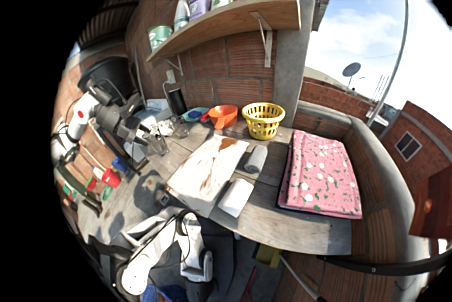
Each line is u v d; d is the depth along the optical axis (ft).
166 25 0.542
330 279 0.382
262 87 1.413
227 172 0.934
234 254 1.472
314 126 1.535
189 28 0.480
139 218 1.378
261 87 1.413
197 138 1.309
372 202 0.554
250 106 1.374
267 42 0.918
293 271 0.740
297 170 0.724
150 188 2.400
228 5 0.332
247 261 1.556
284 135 1.498
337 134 1.468
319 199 0.544
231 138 1.306
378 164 0.623
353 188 0.591
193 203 0.638
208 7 0.468
